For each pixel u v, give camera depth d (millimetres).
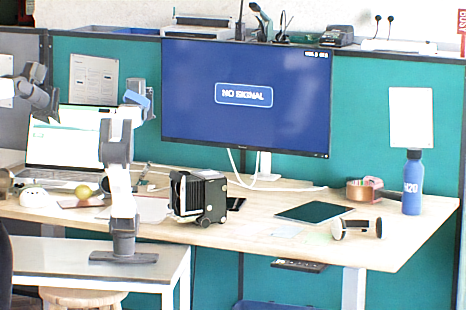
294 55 3937
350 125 4231
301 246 3543
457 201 4076
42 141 4379
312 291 4419
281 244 3560
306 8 6801
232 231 3683
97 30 7280
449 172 4121
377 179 4092
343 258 3445
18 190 4021
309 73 3929
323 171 4307
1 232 2875
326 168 4300
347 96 4213
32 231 4865
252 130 4051
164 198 4026
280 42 6531
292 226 3744
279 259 3514
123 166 3337
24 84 3729
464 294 4545
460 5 6446
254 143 4058
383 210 3940
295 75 3950
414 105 4120
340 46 6516
